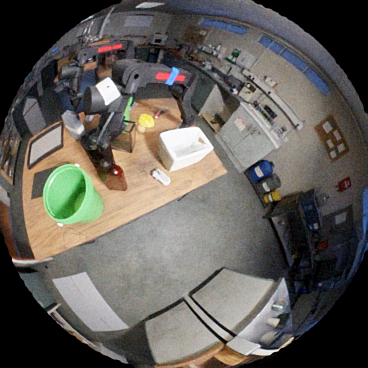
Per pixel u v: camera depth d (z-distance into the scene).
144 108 0.710
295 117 1.176
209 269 1.232
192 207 1.489
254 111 1.512
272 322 0.282
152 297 0.882
